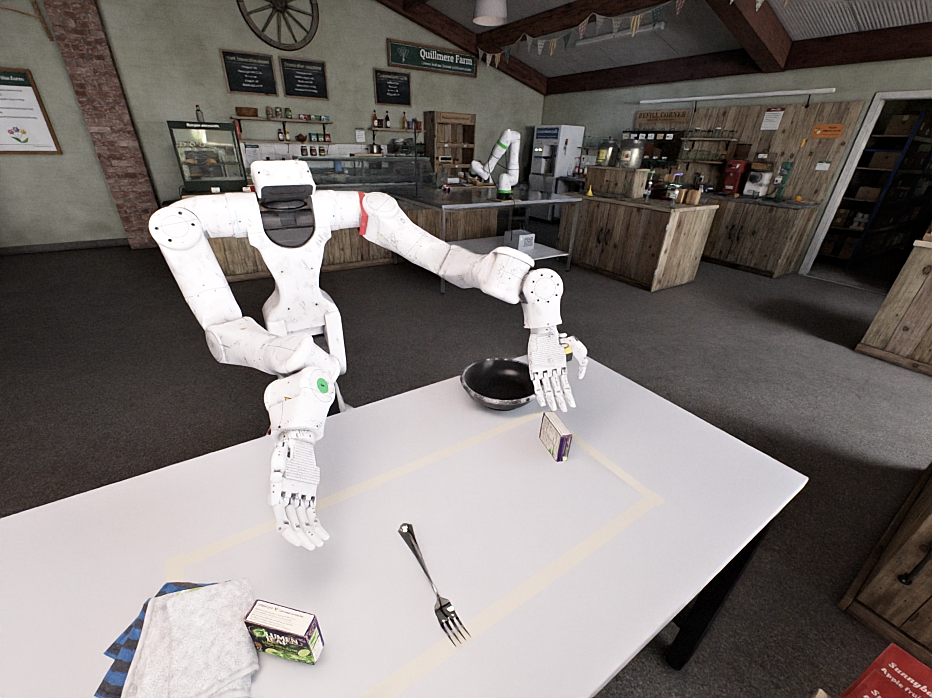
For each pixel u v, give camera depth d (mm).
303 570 607
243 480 763
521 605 571
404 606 565
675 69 5869
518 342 3143
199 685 443
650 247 4218
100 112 4628
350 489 752
